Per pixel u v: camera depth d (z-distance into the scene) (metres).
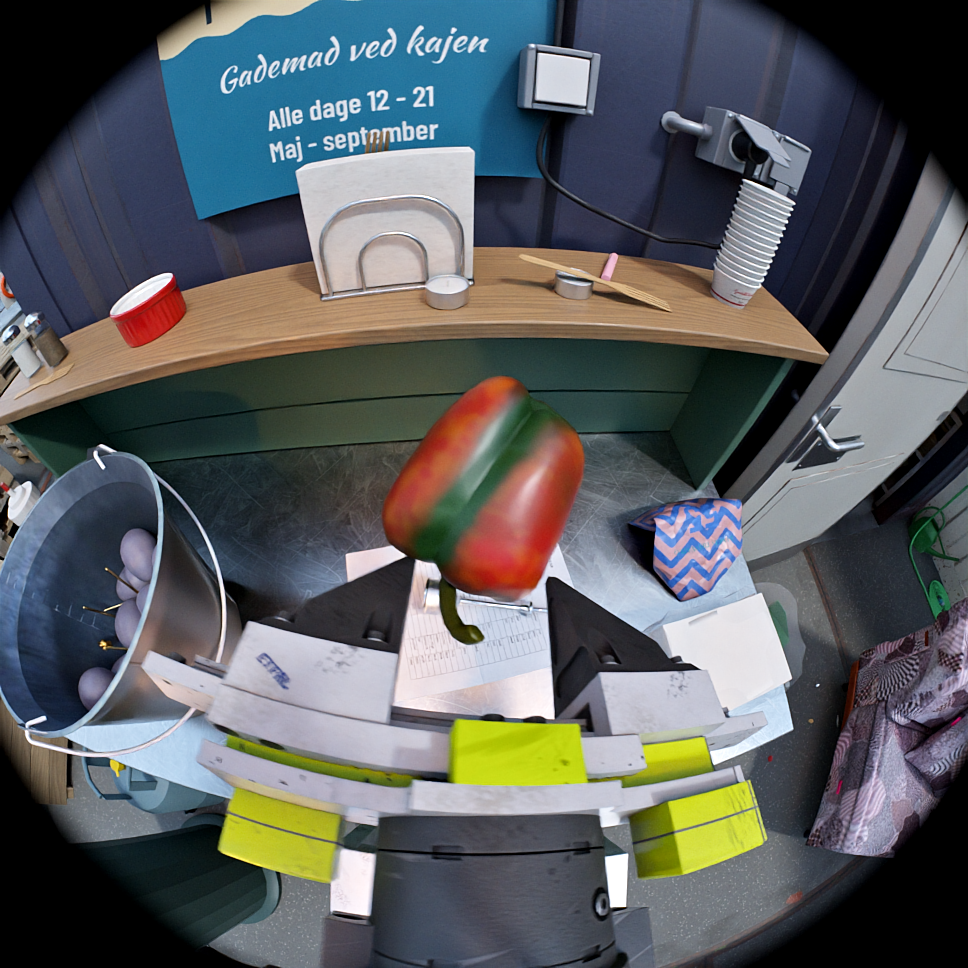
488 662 0.438
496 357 0.513
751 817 0.059
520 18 0.191
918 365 0.421
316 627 0.096
